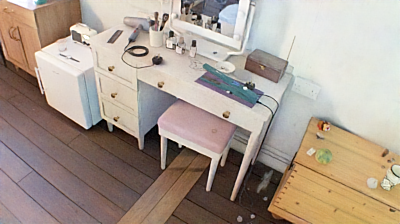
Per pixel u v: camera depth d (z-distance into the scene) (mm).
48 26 1851
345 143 1373
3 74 2345
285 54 1460
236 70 1393
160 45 1513
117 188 1642
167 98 1894
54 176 1633
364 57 1249
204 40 1590
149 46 1503
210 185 1672
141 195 1633
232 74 1386
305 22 1314
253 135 1303
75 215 1462
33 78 2355
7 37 2102
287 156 1807
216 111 1306
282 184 1622
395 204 1098
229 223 1559
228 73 1388
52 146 1810
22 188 1528
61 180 1620
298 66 1457
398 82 1217
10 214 1389
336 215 1333
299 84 1472
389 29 1124
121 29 1629
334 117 1499
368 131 1430
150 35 1472
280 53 1471
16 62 2227
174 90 1374
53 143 1831
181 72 1342
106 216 1490
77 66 1694
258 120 1209
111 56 1483
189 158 1901
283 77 1430
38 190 1539
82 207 1508
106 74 1591
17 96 2144
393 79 1224
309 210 1413
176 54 1470
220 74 1238
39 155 1734
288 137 1736
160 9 1713
